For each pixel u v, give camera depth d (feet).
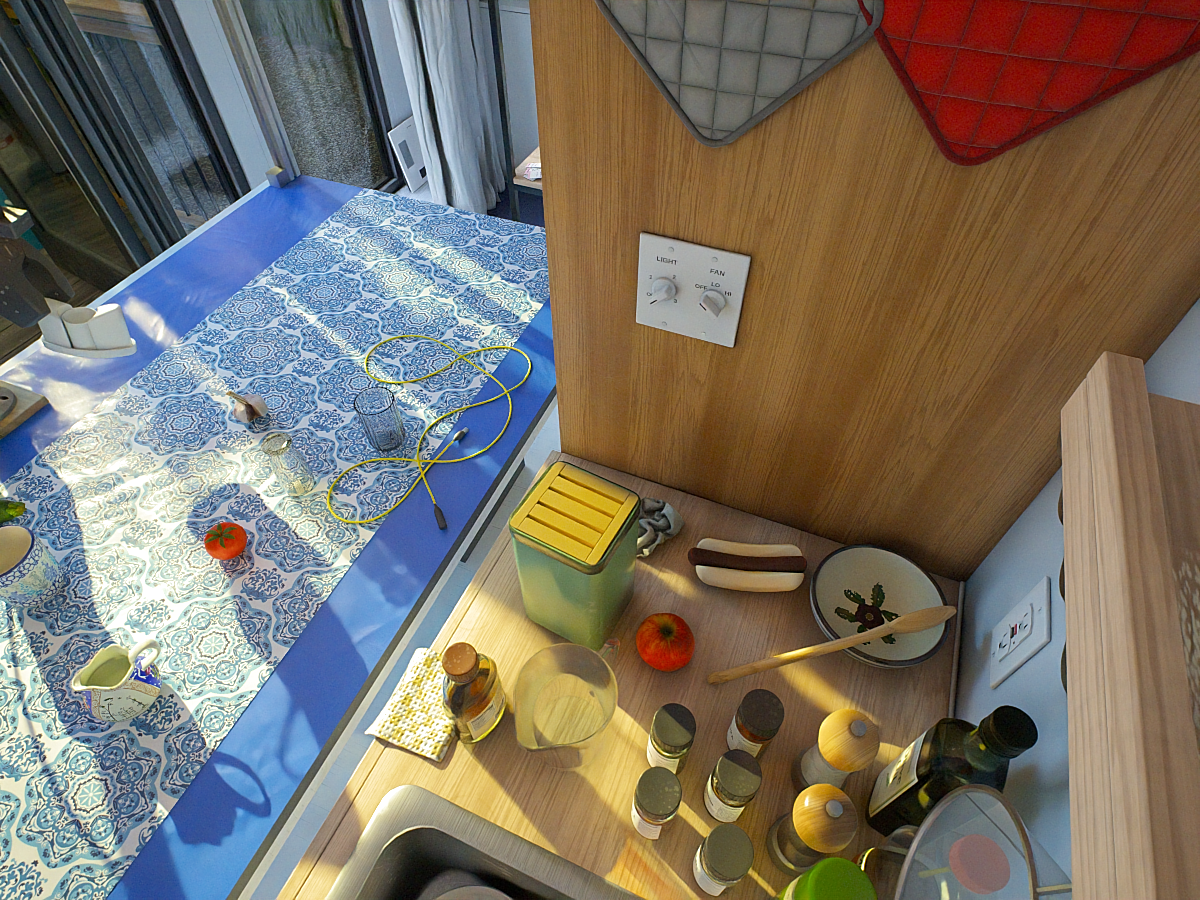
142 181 7.032
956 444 2.386
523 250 5.118
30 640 3.111
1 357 8.441
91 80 6.253
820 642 2.709
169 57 7.219
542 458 6.286
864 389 2.376
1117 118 1.555
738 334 2.425
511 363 4.305
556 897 2.262
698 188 2.089
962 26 1.507
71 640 3.109
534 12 1.910
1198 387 1.630
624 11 1.767
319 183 5.807
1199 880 0.429
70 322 3.686
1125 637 0.540
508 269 4.961
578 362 2.866
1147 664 0.520
